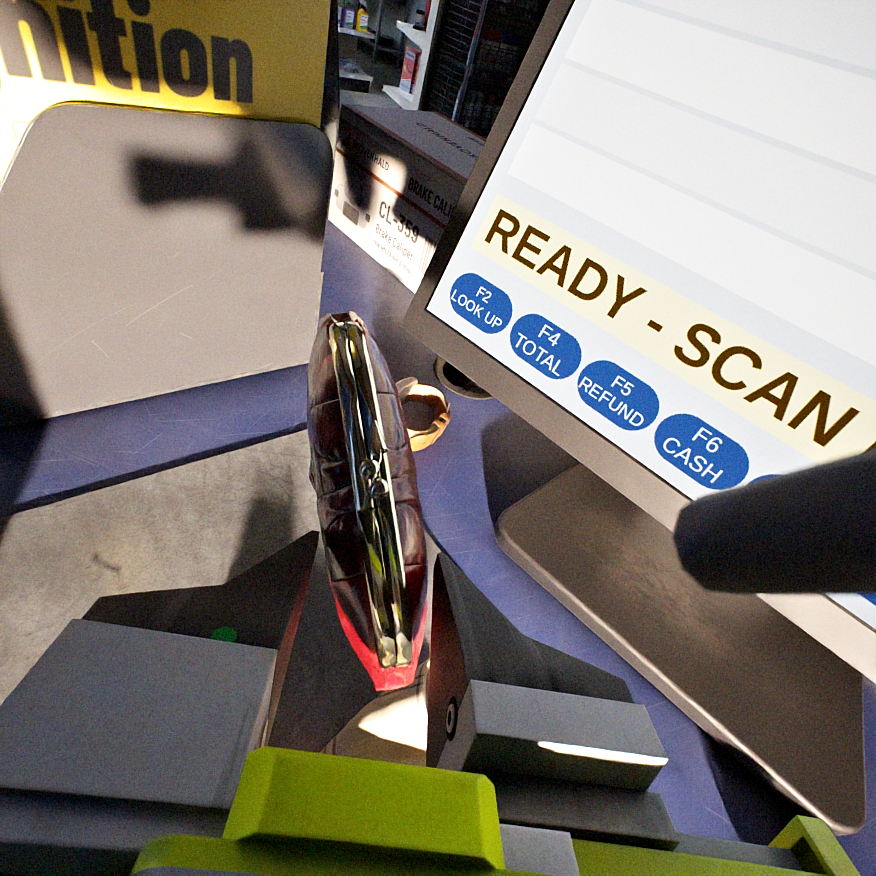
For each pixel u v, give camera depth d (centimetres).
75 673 8.2
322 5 27.3
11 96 22.8
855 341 22.2
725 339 24.9
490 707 9.5
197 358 36.8
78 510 29.4
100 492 30.6
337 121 75.4
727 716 28.6
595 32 26.0
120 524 29.5
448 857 6.2
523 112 28.6
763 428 24.6
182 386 37.7
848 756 28.7
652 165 25.4
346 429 13.2
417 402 44.1
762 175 23.1
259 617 10.5
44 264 27.2
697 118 24.1
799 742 28.5
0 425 31.7
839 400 22.8
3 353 29.0
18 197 24.7
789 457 24.2
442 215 50.8
